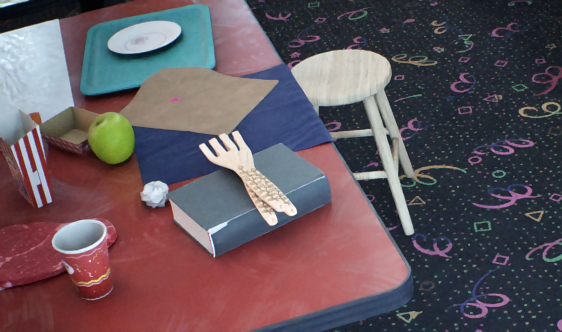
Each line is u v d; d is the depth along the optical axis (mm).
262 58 2493
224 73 2449
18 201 2085
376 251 1837
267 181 1918
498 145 3526
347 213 1938
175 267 1854
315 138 2159
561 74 3885
